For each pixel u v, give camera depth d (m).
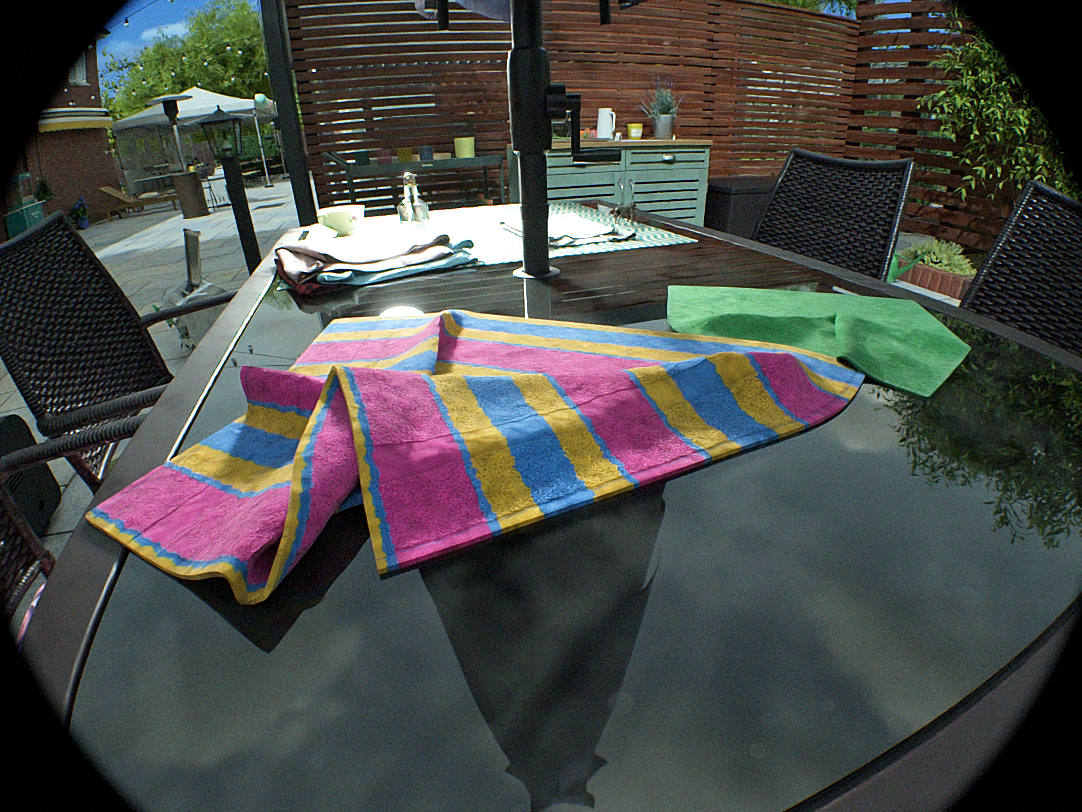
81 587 0.224
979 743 0.145
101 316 0.905
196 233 2.267
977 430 0.796
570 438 0.314
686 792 0.746
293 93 3.670
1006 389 0.835
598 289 1.378
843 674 0.904
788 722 0.833
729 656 0.963
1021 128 2.351
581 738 0.837
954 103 2.728
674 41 3.101
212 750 0.403
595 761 0.800
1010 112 2.546
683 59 3.177
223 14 21.616
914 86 3.157
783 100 3.525
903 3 2.987
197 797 0.352
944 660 0.899
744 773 0.764
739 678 0.918
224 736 0.416
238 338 0.540
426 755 0.765
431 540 0.251
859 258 1.100
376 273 0.726
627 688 0.916
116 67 37.313
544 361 0.439
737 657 0.959
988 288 0.844
